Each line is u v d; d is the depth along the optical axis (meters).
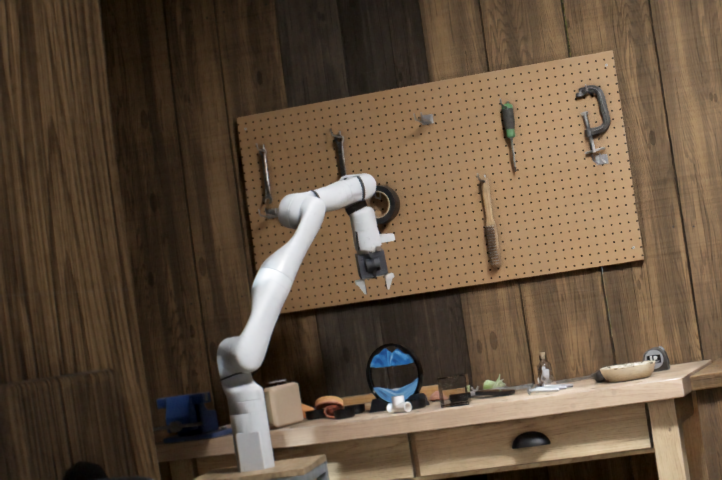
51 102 0.611
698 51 4.726
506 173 4.780
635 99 4.749
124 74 5.023
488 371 4.790
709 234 4.700
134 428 0.625
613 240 4.720
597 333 4.738
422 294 4.834
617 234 4.718
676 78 4.734
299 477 3.730
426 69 4.860
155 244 4.982
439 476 4.235
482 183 4.768
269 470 3.794
